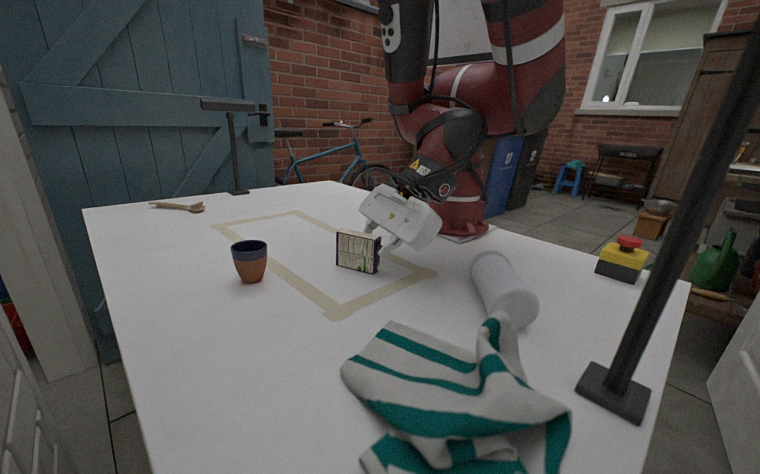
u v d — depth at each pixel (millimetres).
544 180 5401
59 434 508
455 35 736
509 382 288
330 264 638
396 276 603
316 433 299
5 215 1009
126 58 1103
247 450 281
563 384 369
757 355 1084
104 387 1213
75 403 1141
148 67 1158
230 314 467
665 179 3757
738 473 976
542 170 5390
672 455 1059
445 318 482
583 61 4651
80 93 1021
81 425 1065
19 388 408
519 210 3973
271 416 314
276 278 575
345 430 303
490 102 595
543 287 588
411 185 560
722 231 2648
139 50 1125
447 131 565
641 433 314
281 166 2490
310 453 281
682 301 563
